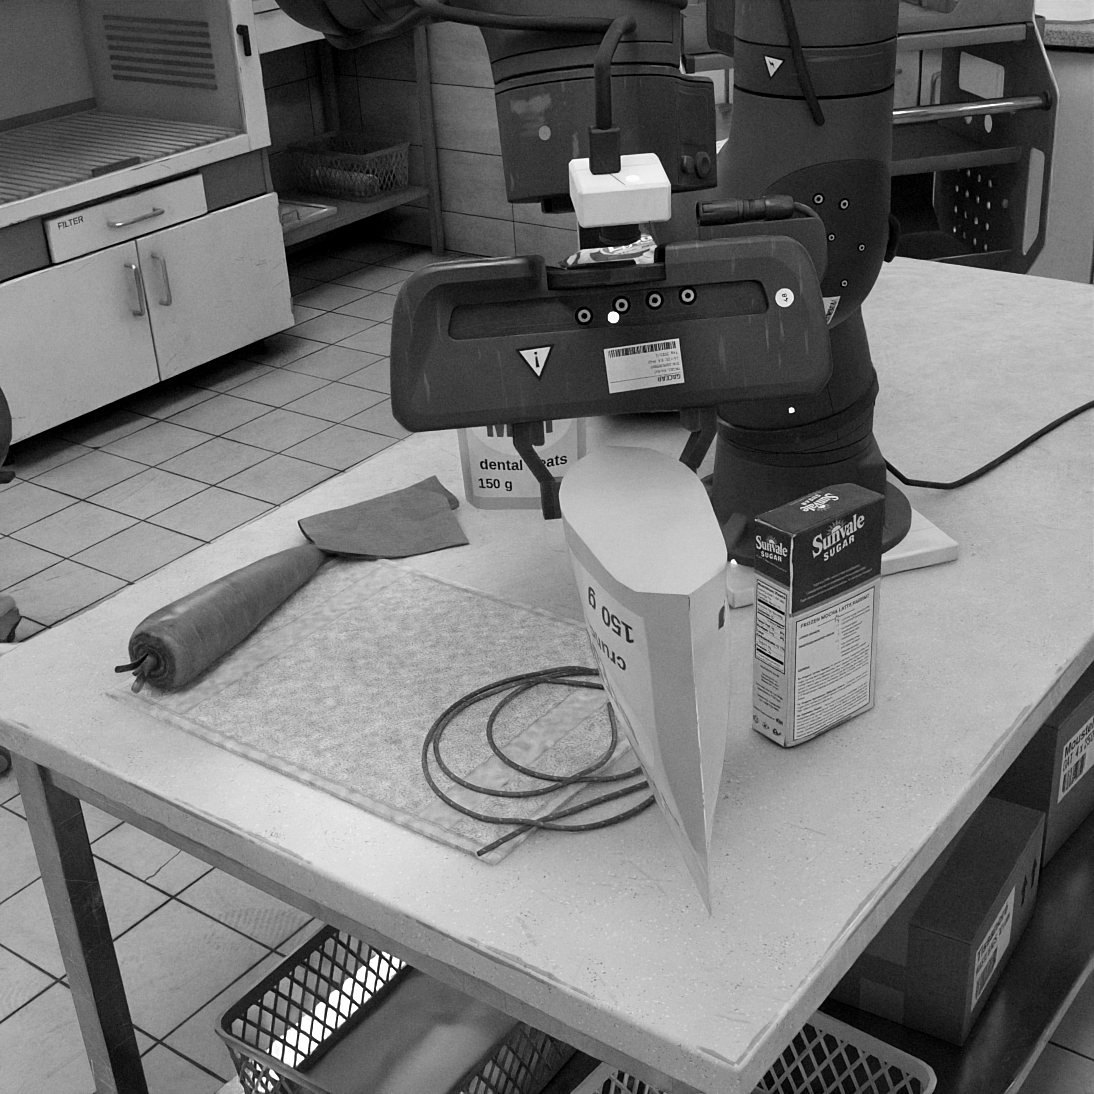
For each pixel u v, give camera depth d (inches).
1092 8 137.13
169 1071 77.80
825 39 39.04
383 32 27.95
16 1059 79.08
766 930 38.15
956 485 58.98
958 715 45.85
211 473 142.56
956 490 59.08
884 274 82.36
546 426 58.49
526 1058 64.30
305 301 185.57
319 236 206.24
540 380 27.78
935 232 127.64
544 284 27.48
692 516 26.62
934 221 128.21
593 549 26.16
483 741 45.78
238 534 59.17
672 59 26.87
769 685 44.43
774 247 27.69
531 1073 61.49
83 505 137.97
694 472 28.61
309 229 181.22
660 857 40.85
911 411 66.00
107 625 53.49
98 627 53.40
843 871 39.94
